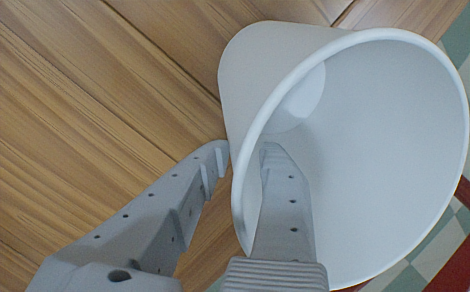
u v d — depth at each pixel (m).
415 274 1.582
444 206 0.123
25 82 0.182
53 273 0.071
